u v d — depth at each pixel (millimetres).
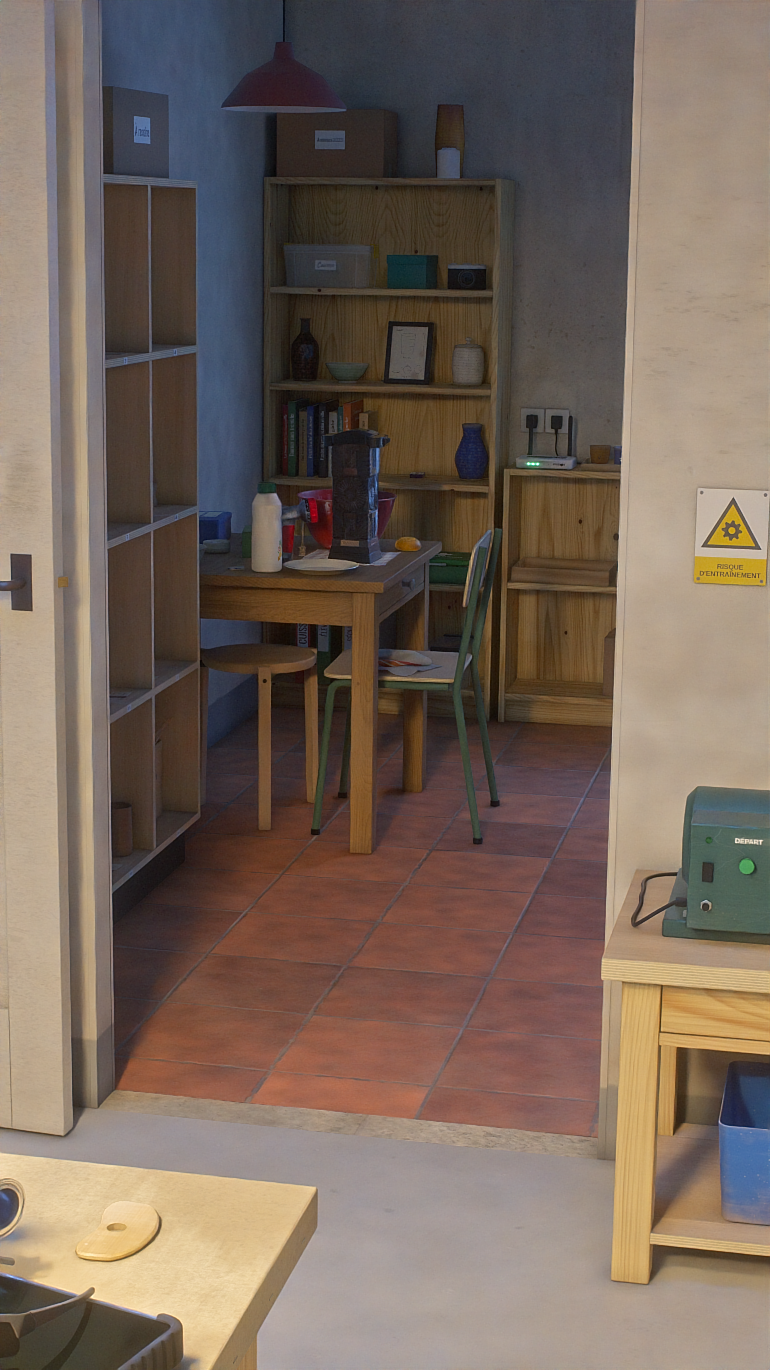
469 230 7488
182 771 5780
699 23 3574
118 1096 4262
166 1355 1672
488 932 5280
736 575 3732
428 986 4899
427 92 7436
